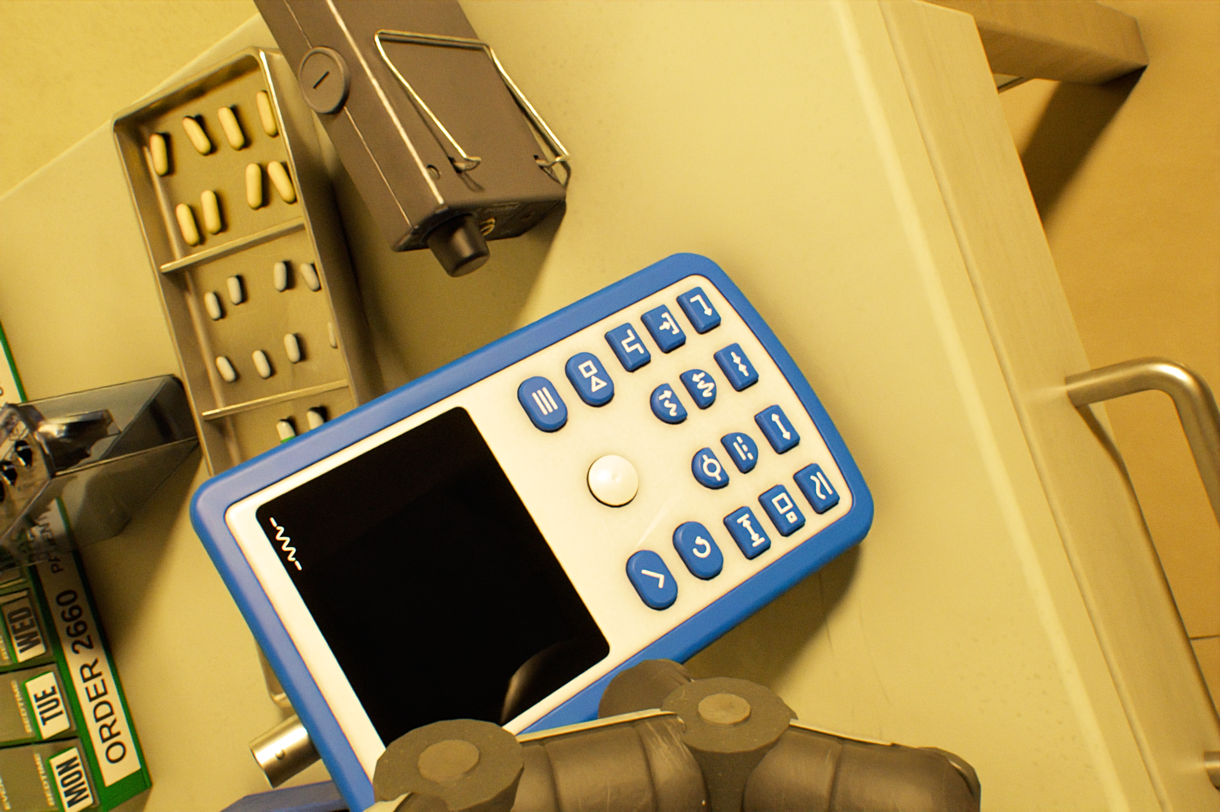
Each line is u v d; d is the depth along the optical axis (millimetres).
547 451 270
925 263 284
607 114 323
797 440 288
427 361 378
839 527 285
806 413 295
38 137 846
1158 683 339
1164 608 369
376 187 295
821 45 287
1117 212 946
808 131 293
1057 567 296
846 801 130
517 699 248
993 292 318
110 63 912
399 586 249
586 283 338
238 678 466
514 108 334
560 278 343
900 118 294
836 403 303
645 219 323
